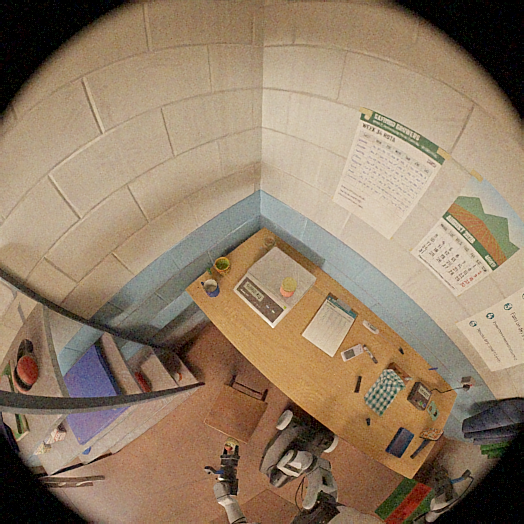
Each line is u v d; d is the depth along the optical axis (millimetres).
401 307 788
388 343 886
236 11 175
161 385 1011
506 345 280
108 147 340
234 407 958
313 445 1110
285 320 971
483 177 213
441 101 181
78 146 263
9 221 174
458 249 403
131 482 802
